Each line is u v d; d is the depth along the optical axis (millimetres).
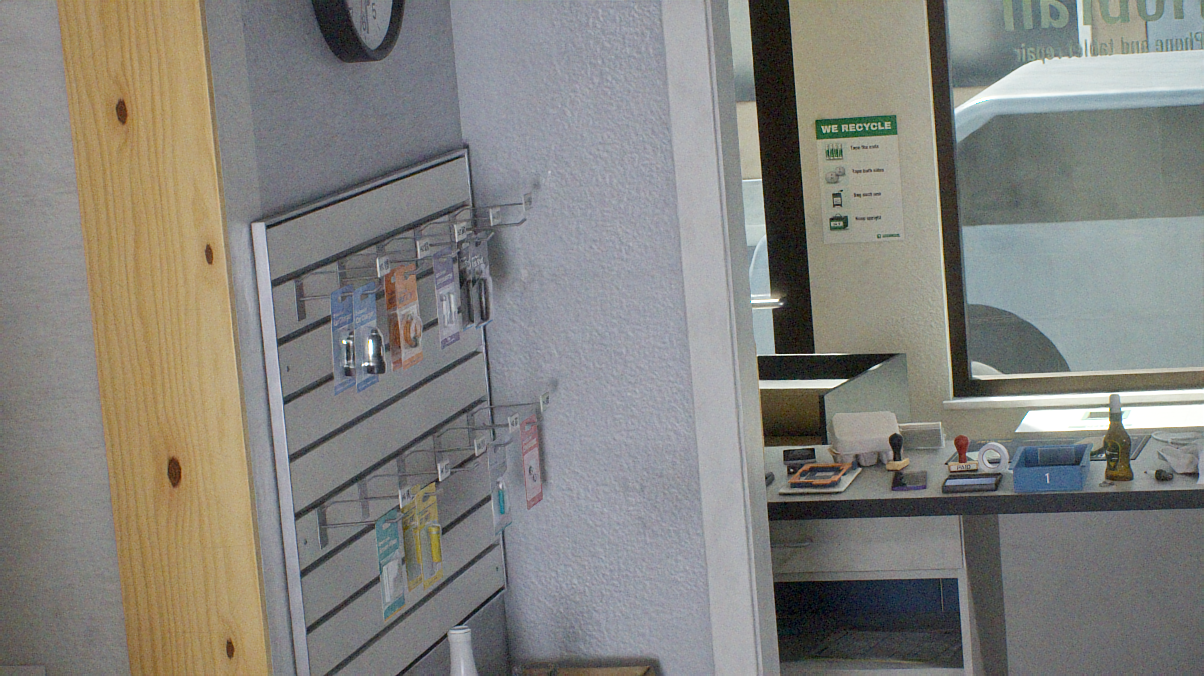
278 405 4095
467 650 4474
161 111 3968
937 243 8383
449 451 4697
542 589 5034
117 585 4114
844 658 6641
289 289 4140
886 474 6661
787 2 8407
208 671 4080
